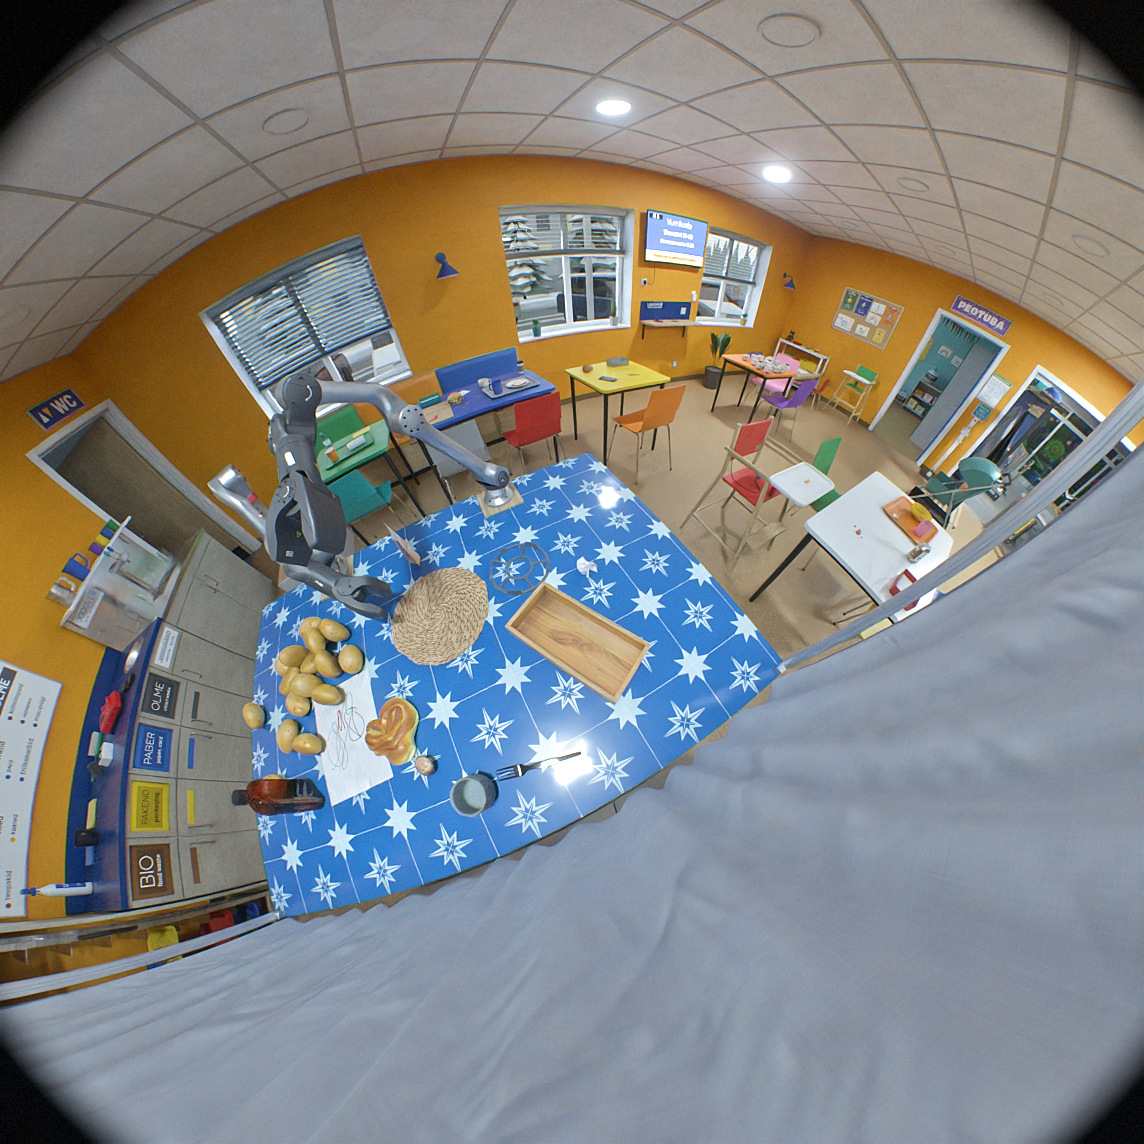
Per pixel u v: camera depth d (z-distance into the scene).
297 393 0.271
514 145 0.825
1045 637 0.060
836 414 3.431
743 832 0.188
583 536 0.819
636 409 3.131
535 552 0.794
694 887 0.137
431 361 2.134
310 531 0.278
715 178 1.255
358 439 1.681
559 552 0.791
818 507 1.534
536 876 0.303
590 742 0.530
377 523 2.240
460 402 1.865
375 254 1.188
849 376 3.076
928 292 1.409
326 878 0.340
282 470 0.277
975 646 0.115
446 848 0.413
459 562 0.788
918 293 1.522
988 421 1.576
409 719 0.523
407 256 1.322
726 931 0.087
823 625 1.558
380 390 0.406
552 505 0.897
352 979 0.105
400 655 0.638
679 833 0.228
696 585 0.717
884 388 2.689
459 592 0.726
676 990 0.069
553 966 0.106
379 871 0.370
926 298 1.477
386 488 1.785
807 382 2.037
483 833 0.433
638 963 0.097
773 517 2.085
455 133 0.577
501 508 0.889
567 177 1.223
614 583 0.729
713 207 1.695
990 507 2.349
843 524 1.060
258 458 1.743
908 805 0.084
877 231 1.141
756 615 1.629
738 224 1.905
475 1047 0.051
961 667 0.120
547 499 0.914
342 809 0.432
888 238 1.155
